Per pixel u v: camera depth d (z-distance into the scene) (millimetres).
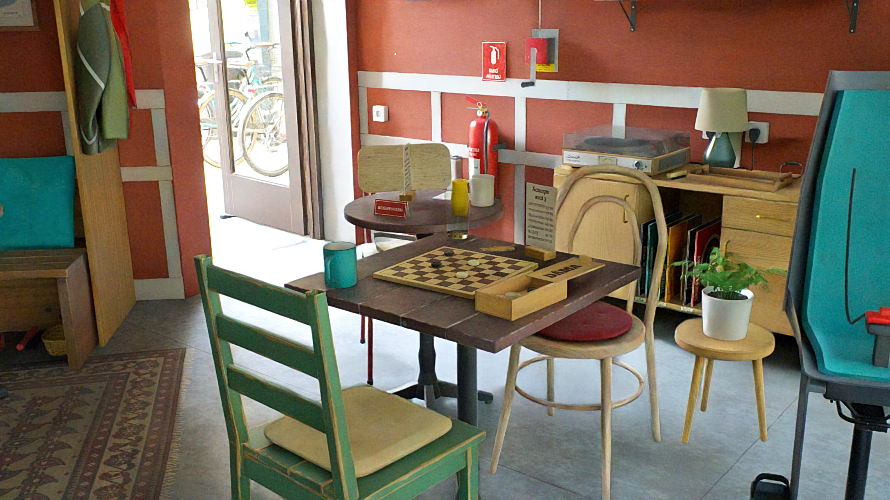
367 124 5041
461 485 2000
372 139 5041
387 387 3288
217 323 1822
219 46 5674
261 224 5778
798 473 1752
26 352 3680
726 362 3468
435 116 4704
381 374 3404
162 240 4242
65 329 3441
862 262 1892
